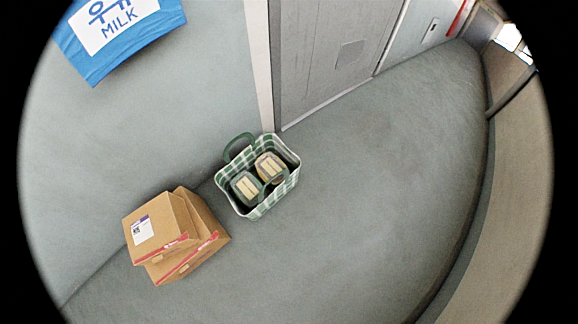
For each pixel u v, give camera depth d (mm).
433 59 1508
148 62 255
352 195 786
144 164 452
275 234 714
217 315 550
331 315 564
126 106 284
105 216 422
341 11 459
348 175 826
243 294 603
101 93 209
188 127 492
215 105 504
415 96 1106
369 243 694
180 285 593
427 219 727
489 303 192
